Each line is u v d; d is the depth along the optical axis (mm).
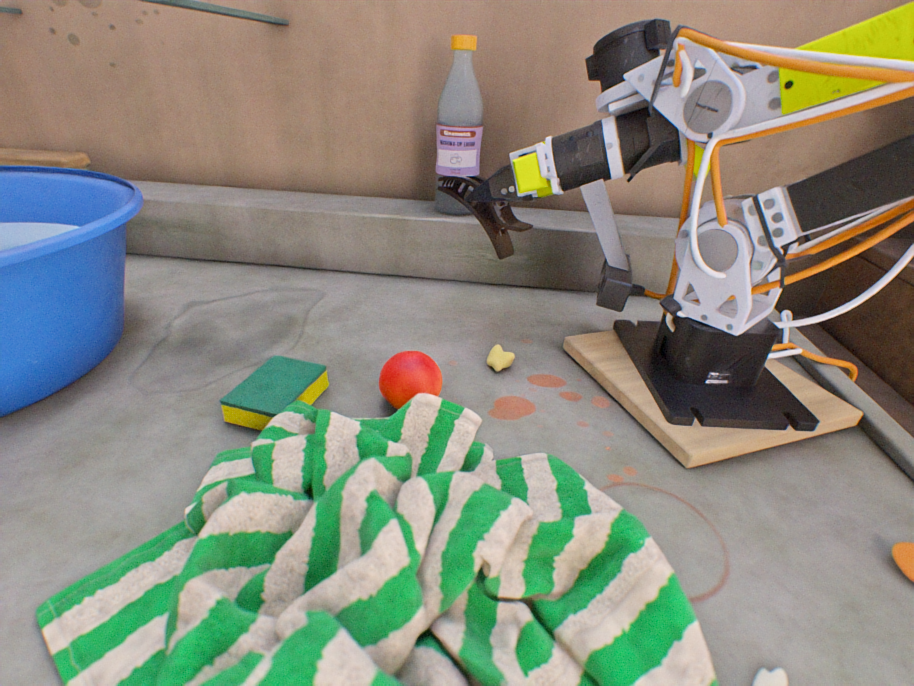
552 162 456
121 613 264
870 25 293
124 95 734
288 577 258
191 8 470
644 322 549
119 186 522
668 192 714
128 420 410
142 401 433
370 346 531
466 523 251
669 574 250
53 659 248
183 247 723
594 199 478
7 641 255
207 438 394
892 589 301
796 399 429
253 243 706
